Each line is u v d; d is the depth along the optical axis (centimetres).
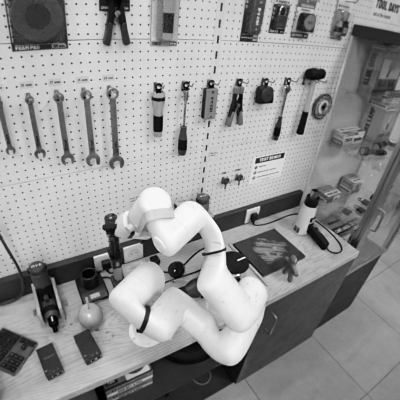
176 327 78.7
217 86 107.4
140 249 126.3
